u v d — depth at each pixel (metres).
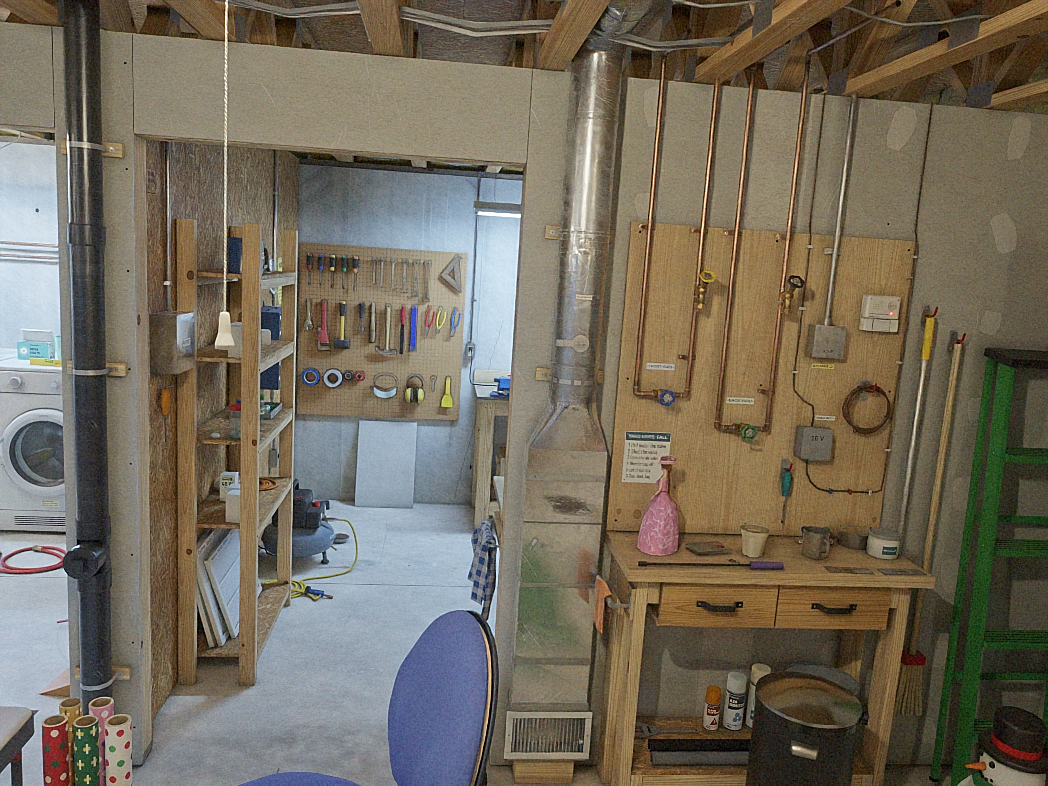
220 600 3.387
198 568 3.282
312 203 5.455
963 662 2.966
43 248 5.341
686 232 2.594
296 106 2.438
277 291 4.881
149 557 2.718
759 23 2.000
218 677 3.336
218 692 3.225
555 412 2.521
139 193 2.478
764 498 2.768
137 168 2.452
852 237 2.648
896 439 2.798
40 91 2.365
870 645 2.918
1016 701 3.014
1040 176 2.693
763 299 2.653
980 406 2.782
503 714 2.826
